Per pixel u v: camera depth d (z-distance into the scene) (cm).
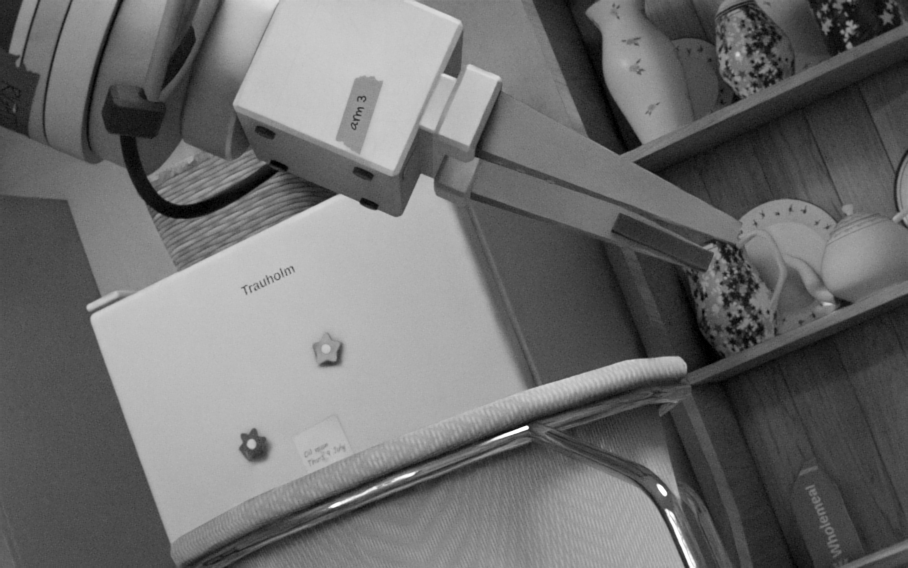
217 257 294.4
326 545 61.6
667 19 330.6
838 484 319.5
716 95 325.7
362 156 57.2
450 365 280.8
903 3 316.4
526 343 284.1
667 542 64.5
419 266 282.6
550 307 299.2
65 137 59.4
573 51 328.6
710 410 314.8
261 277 291.6
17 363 338.2
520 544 61.1
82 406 350.7
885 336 317.0
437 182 63.9
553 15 326.8
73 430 345.1
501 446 60.3
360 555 61.3
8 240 350.9
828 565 305.3
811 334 303.3
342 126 57.3
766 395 323.9
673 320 316.7
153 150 61.3
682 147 317.3
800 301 320.2
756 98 306.6
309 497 60.5
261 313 291.6
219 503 293.8
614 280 332.9
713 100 325.8
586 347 306.4
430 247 282.0
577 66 327.0
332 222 287.6
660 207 57.5
